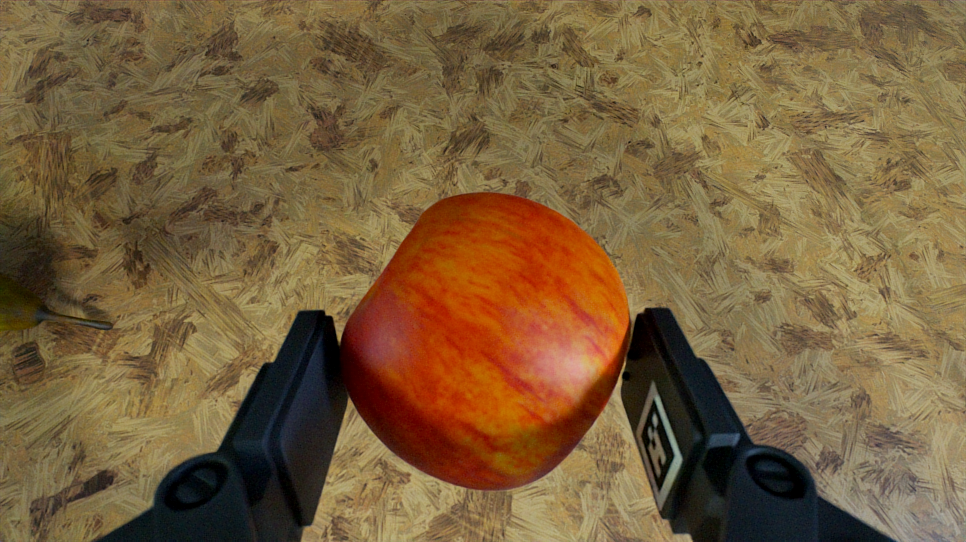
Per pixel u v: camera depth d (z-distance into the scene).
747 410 0.287
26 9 0.383
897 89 0.396
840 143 0.371
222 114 0.353
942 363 0.305
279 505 0.091
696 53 0.402
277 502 0.091
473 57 0.388
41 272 0.300
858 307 0.317
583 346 0.101
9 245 0.305
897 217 0.347
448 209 0.111
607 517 0.261
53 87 0.355
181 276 0.303
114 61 0.367
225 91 0.362
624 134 0.365
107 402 0.272
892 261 0.332
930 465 0.280
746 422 0.284
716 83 0.389
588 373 0.101
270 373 0.098
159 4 0.393
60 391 0.273
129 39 0.377
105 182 0.326
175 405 0.273
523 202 0.117
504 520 0.258
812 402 0.291
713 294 0.316
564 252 0.108
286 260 0.311
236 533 0.074
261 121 0.353
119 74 0.363
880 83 0.397
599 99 0.377
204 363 0.282
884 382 0.298
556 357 0.098
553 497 0.263
